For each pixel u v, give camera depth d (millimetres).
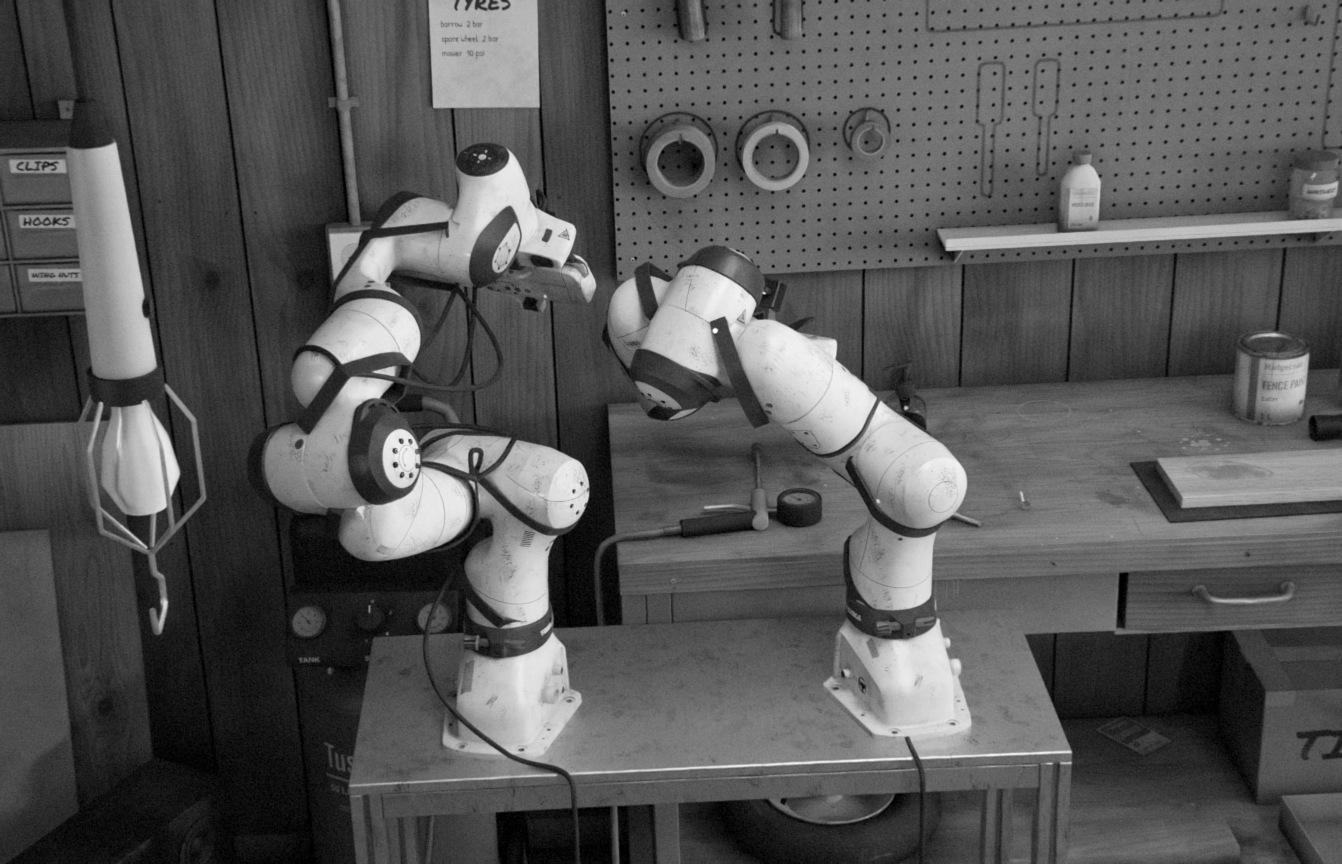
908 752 2835
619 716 2939
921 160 3547
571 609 3887
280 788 4012
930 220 3590
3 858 3879
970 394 3707
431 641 3145
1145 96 3521
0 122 3476
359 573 3447
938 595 3255
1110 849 3569
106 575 3769
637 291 2792
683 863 3629
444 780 2812
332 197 3559
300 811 4034
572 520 2798
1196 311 3705
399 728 2931
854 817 3656
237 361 3668
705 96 3489
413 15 3444
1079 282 3674
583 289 2956
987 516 3279
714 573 3168
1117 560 3186
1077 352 3726
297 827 4048
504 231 2789
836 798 3689
